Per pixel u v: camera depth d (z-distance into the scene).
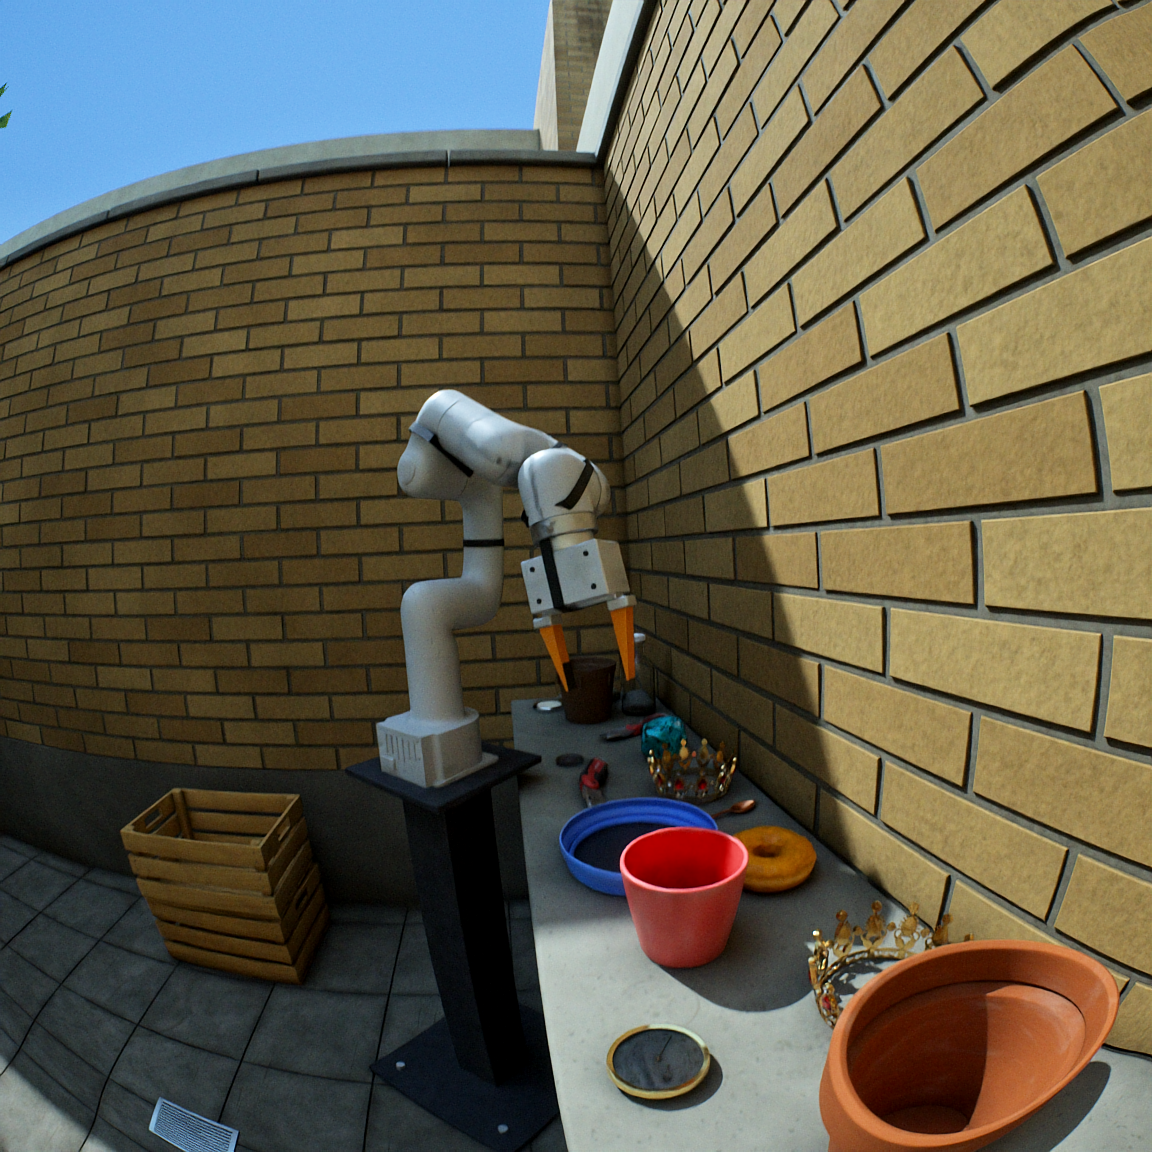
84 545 1.242
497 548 0.851
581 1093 0.241
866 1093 0.164
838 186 0.459
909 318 0.399
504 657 1.436
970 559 0.357
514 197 1.478
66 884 1.004
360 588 1.382
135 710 1.254
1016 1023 0.147
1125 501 0.223
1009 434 0.311
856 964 0.336
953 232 0.328
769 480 0.682
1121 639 0.223
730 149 0.678
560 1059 0.275
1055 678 0.274
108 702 1.237
